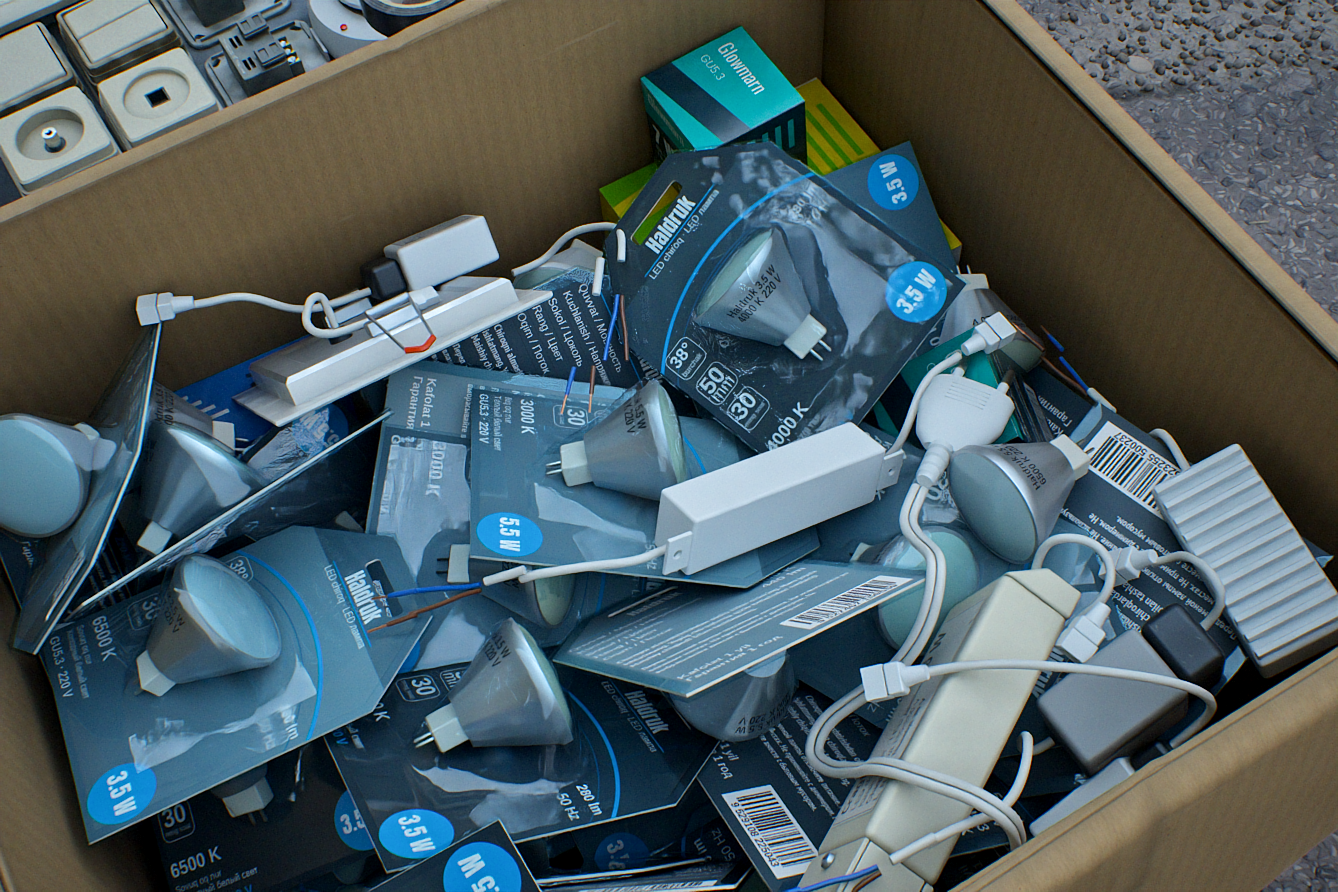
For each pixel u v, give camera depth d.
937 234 0.735
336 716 0.585
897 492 0.660
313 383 0.626
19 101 0.947
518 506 0.621
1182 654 0.554
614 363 0.718
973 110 0.678
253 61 0.958
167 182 0.629
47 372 0.674
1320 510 0.589
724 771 0.601
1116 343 0.662
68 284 0.643
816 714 0.639
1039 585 0.577
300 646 0.610
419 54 0.648
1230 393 0.605
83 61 0.962
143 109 0.947
